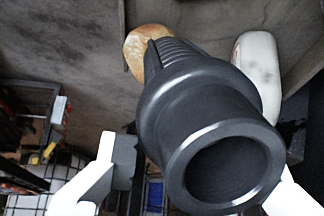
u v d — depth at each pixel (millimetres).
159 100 110
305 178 476
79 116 3235
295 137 520
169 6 374
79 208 88
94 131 3699
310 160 478
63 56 2110
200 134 86
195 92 104
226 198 107
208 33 419
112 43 1920
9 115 2645
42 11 1679
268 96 363
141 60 400
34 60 2191
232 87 113
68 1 1590
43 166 4305
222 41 433
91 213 88
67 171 4246
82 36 1873
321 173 435
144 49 380
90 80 2425
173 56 141
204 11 378
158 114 113
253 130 89
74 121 3400
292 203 111
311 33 403
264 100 363
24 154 4595
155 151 121
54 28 1817
